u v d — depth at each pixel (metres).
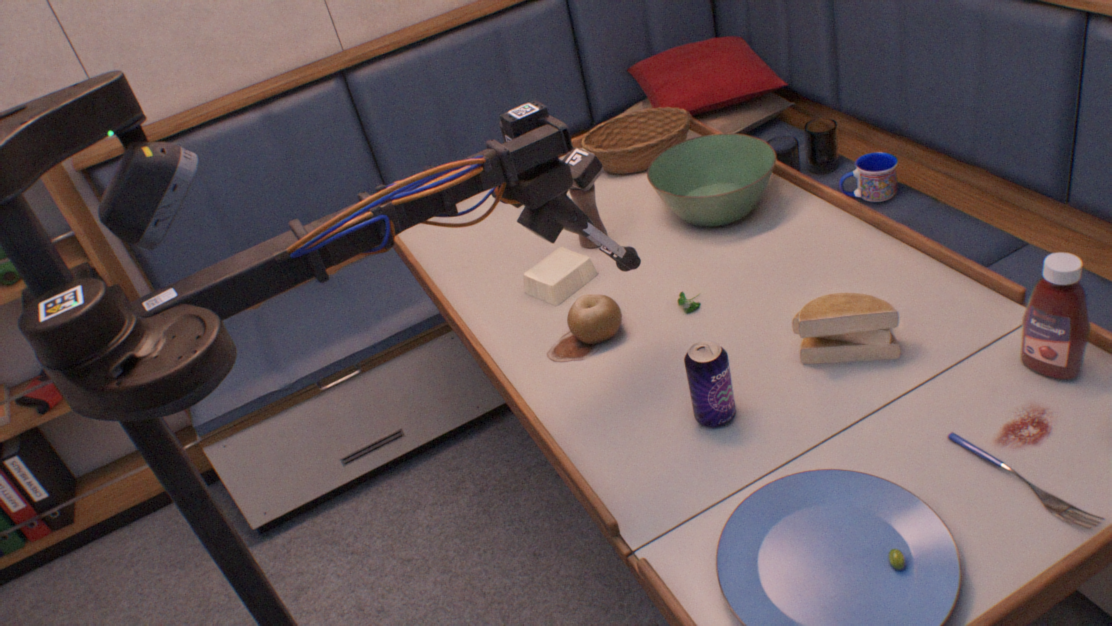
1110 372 1.177
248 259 0.966
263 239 2.412
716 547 1.092
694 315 1.472
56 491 2.355
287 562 2.227
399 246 1.830
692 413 1.289
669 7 2.651
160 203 0.976
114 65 2.143
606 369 1.410
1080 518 1.013
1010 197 2.095
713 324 1.442
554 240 1.238
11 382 2.345
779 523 1.089
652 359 1.405
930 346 1.292
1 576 2.366
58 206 2.010
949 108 2.058
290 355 2.144
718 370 1.194
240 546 1.144
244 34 2.243
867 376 1.271
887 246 1.508
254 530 2.344
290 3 2.260
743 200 1.596
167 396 0.827
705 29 2.739
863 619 0.963
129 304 0.937
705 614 1.021
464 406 2.376
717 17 2.767
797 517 1.091
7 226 0.858
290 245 0.971
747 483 1.162
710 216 1.620
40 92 2.097
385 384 2.235
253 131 2.274
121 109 0.929
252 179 2.327
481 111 2.536
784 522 1.089
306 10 2.284
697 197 1.577
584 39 2.583
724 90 2.403
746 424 1.248
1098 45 1.644
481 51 2.452
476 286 1.688
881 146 2.439
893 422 1.191
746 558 1.055
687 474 1.197
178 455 1.047
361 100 2.370
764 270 1.530
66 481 2.455
